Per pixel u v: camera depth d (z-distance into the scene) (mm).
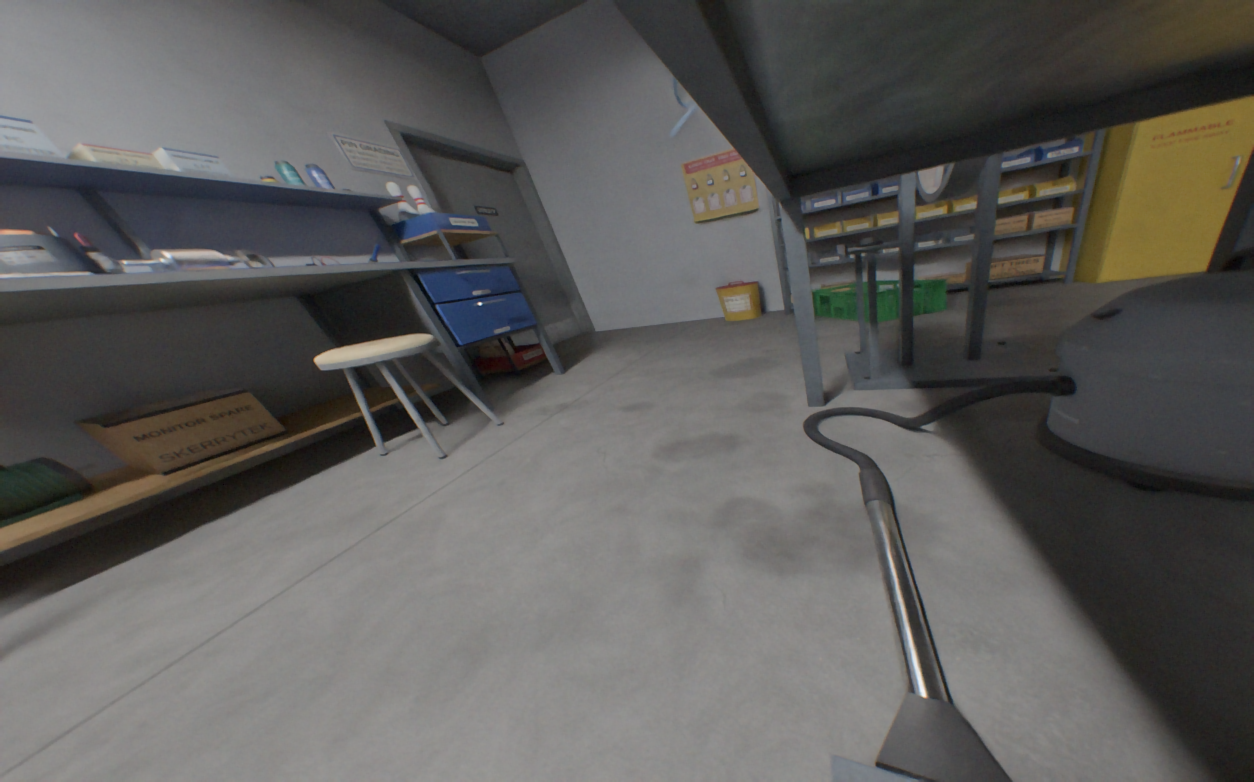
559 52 2710
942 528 627
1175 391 525
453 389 2357
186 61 1493
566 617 583
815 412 1093
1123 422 589
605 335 3552
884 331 1940
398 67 2288
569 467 1068
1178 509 584
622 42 2565
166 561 945
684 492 853
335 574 781
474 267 1726
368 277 1497
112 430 997
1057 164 2221
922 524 643
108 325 1271
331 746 460
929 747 352
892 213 2579
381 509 1016
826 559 606
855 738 383
